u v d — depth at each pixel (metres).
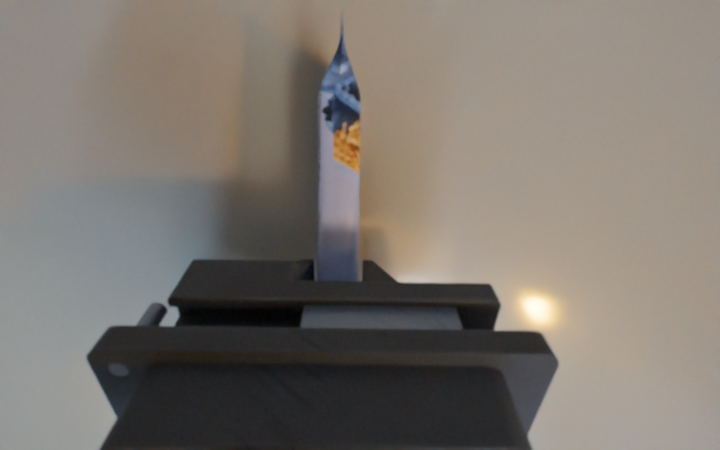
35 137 0.171
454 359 0.081
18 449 0.177
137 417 0.071
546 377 0.084
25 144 0.171
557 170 0.196
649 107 0.199
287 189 0.183
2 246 0.172
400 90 0.186
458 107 0.189
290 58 0.180
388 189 0.188
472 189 0.192
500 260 0.195
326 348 0.081
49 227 0.173
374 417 0.071
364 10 0.182
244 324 0.100
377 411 0.072
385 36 0.184
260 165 0.181
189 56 0.175
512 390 0.087
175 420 0.070
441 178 0.190
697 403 0.211
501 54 0.190
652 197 0.202
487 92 0.190
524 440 0.069
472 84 0.189
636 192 0.201
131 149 0.175
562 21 0.192
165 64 0.174
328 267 0.133
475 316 0.098
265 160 0.181
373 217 0.188
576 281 0.200
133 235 0.177
